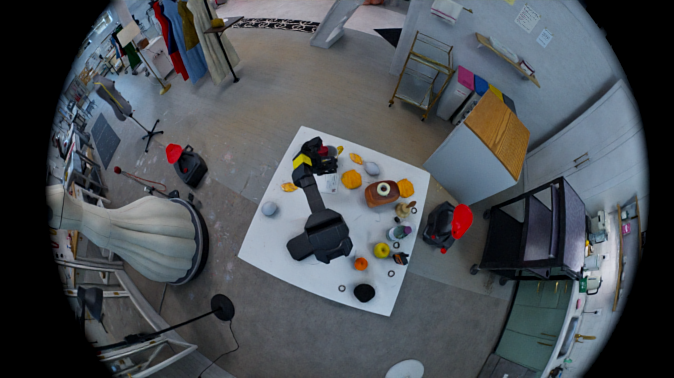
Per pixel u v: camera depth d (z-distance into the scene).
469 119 1.166
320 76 2.209
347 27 2.759
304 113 1.988
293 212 0.905
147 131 1.633
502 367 0.917
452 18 1.221
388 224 0.924
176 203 1.273
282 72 2.205
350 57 2.400
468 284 1.524
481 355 1.234
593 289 0.516
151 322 0.858
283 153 1.813
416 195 0.985
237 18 1.250
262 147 1.818
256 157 1.777
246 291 1.371
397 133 1.996
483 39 1.209
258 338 1.233
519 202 1.878
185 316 1.169
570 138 1.162
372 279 0.833
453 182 1.667
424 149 1.962
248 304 1.333
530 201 1.135
